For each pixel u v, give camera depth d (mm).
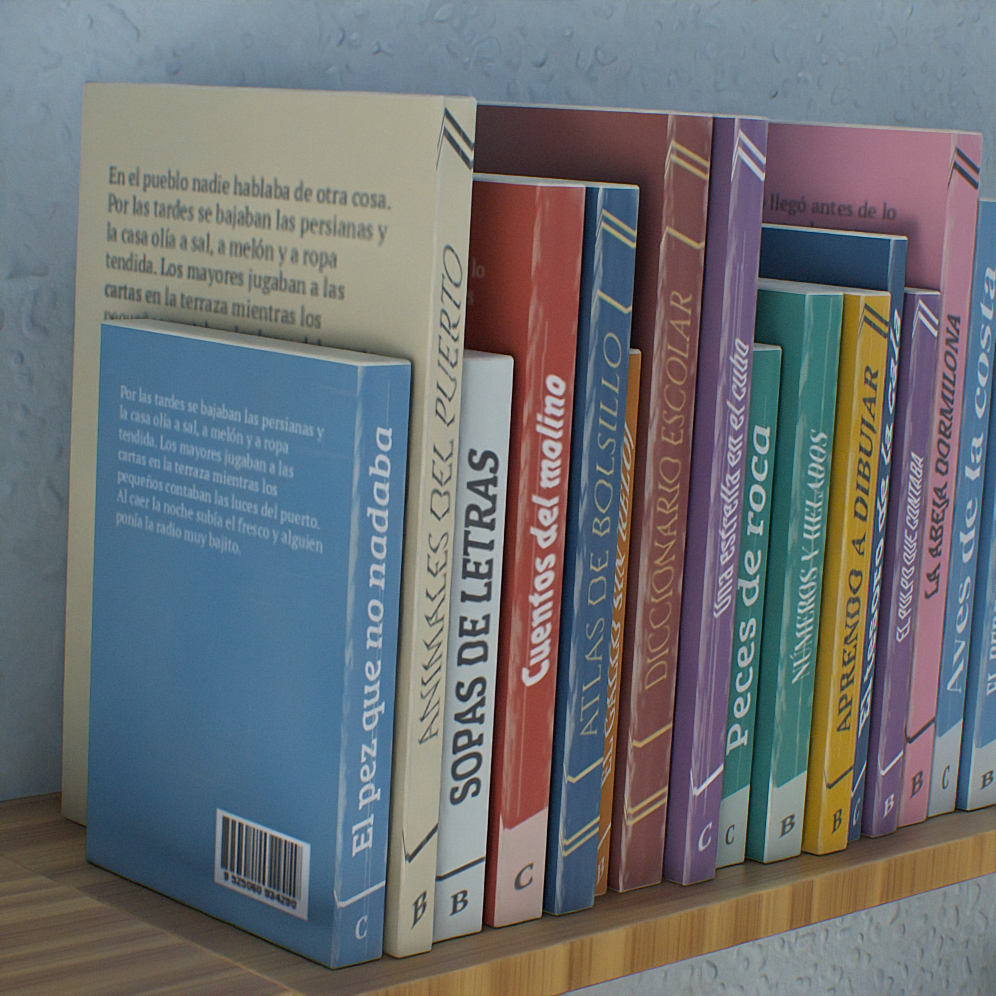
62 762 926
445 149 756
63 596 956
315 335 802
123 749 854
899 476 940
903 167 954
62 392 942
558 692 837
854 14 1223
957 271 949
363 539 761
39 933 737
